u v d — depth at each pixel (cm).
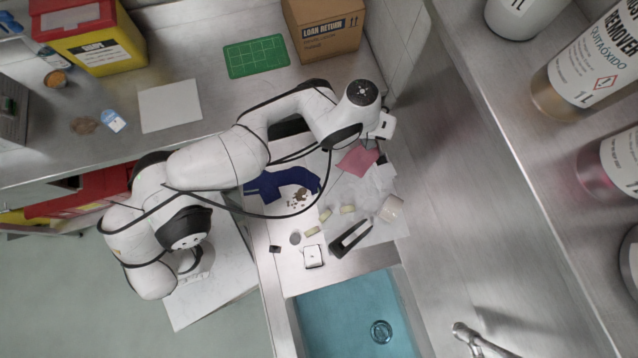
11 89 101.1
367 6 106.0
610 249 28.0
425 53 73.7
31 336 165.8
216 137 49.6
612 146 26.2
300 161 99.3
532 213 30.7
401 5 81.9
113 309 170.0
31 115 105.1
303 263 89.2
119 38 95.6
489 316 77.9
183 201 49.2
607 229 28.6
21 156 100.3
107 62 103.7
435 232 91.8
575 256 27.9
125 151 100.7
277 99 58.6
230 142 49.0
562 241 28.3
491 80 33.9
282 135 181.4
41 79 109.8
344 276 88.0
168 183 50.1
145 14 109.1
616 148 25.8
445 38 37.1
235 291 103.7
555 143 31.4
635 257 25.9
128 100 106.8
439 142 79.0
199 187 47.5
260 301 171.0
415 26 77.7
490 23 35.4
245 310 169.5
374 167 98.4
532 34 34.3
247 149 49.8
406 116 95.3
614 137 26.4
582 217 29.0
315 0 94.9
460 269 87.1
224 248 108.3
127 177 156.5
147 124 103.4
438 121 76.5
